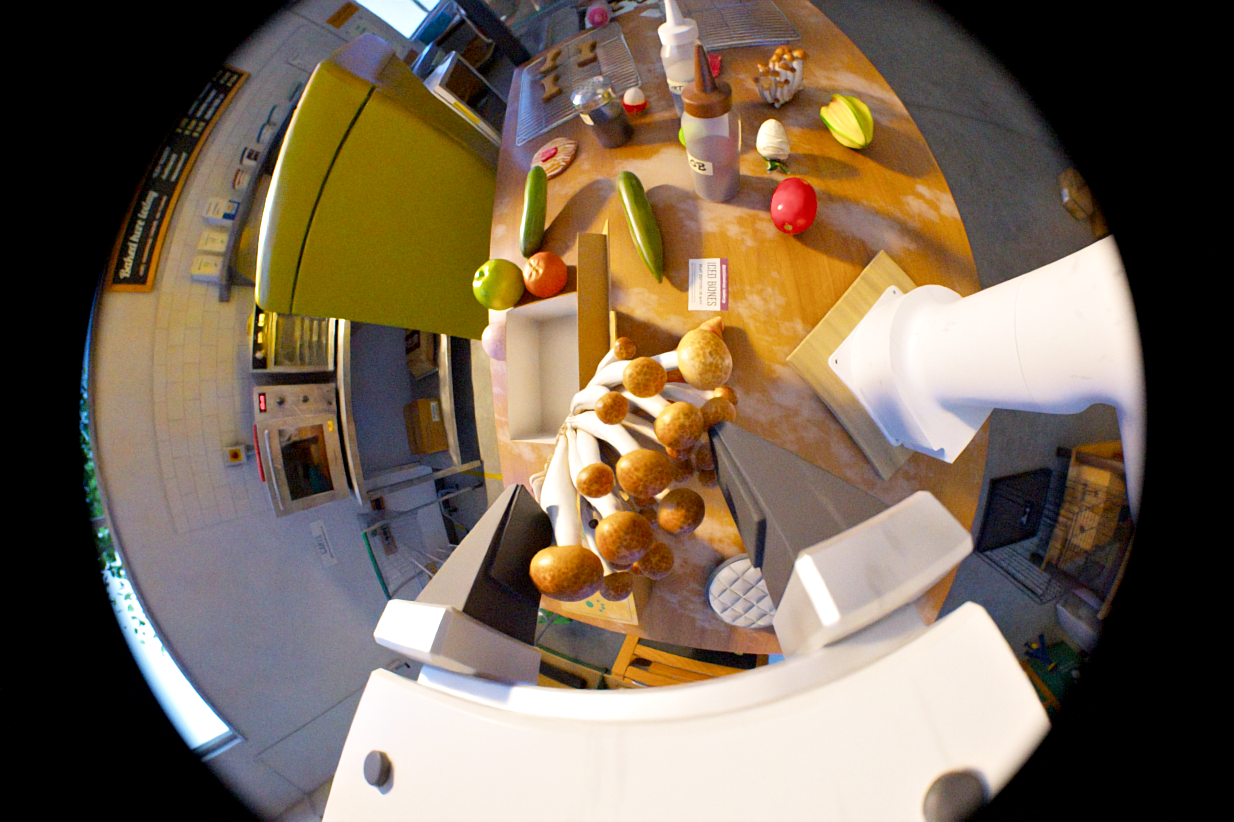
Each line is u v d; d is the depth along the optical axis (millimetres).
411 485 1221
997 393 58
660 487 59
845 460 225
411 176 399
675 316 285
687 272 271
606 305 144
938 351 97
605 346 147
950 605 597
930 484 178
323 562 992
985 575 494
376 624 1205
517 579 59
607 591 81
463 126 483
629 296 303
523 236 313
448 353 1487
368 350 1416
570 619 1355
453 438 1526
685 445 66
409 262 656
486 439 1712
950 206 110
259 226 511
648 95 237
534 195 284
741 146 212
